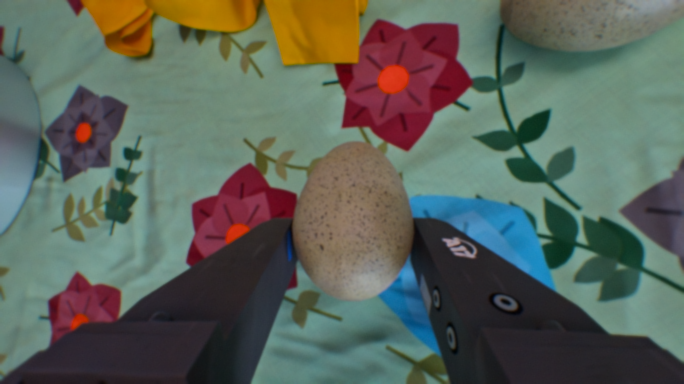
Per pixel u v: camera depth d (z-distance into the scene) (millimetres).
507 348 52
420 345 144
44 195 225
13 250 228
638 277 124
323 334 157
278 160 174
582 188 132
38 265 219
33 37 245
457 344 70
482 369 56
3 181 212
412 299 147
